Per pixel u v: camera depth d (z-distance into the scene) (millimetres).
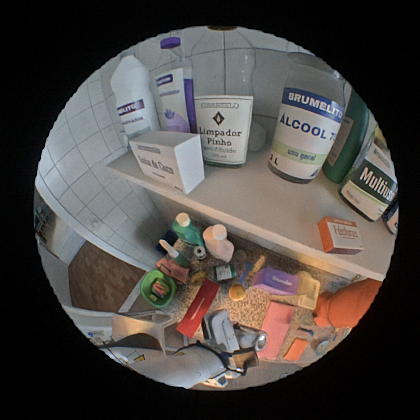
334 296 332
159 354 135
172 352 749
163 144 105
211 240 479
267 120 219
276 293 466
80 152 369
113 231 709
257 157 205
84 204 478
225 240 482
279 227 112
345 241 79
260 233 120
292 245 107
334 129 83
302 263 530
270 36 64
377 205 80
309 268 509
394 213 62
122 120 181
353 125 85
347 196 118
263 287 453
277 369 509
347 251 79
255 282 509
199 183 159
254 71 151
